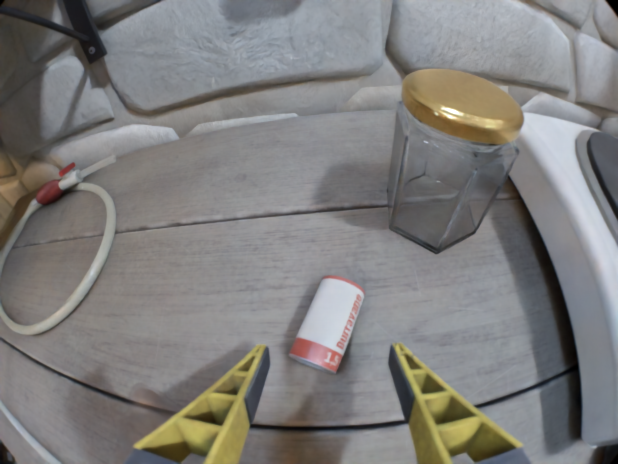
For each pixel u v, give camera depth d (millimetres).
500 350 120
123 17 171
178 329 157
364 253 172
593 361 70
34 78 184
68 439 105
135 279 185
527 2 135
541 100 232
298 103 286
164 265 189
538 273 140
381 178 209
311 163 230
